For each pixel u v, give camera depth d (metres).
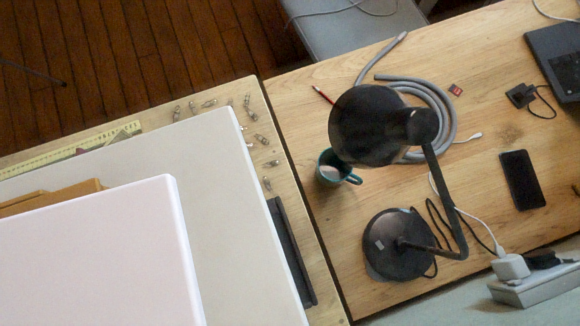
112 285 0.106
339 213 0.809
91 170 0.149
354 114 0.473
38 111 1.670
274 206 0.564
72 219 0.111
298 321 0.134
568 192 0.819
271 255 0.140
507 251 0.786
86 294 0.105
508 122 0.863
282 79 0.894
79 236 0.109
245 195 0.146
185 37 1.767
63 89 1.698
